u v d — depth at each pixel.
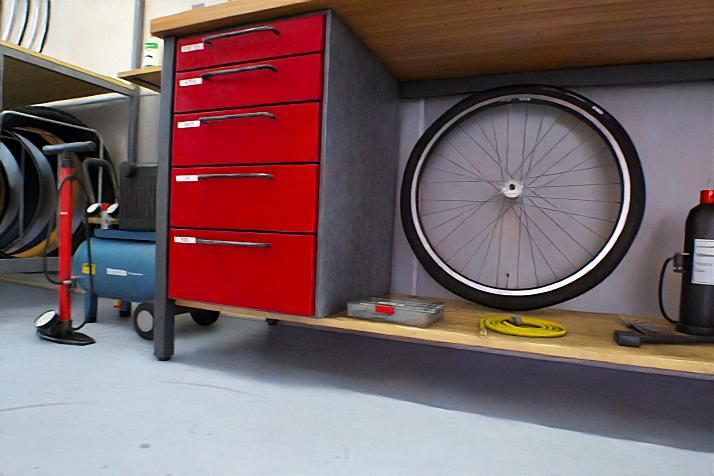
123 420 0.824
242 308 1.101
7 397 0.889
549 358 1.353
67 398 0.908
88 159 1.644
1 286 2.283
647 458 0.749
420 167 1.374
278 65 1.032
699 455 0.758
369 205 1.275
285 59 1.024
